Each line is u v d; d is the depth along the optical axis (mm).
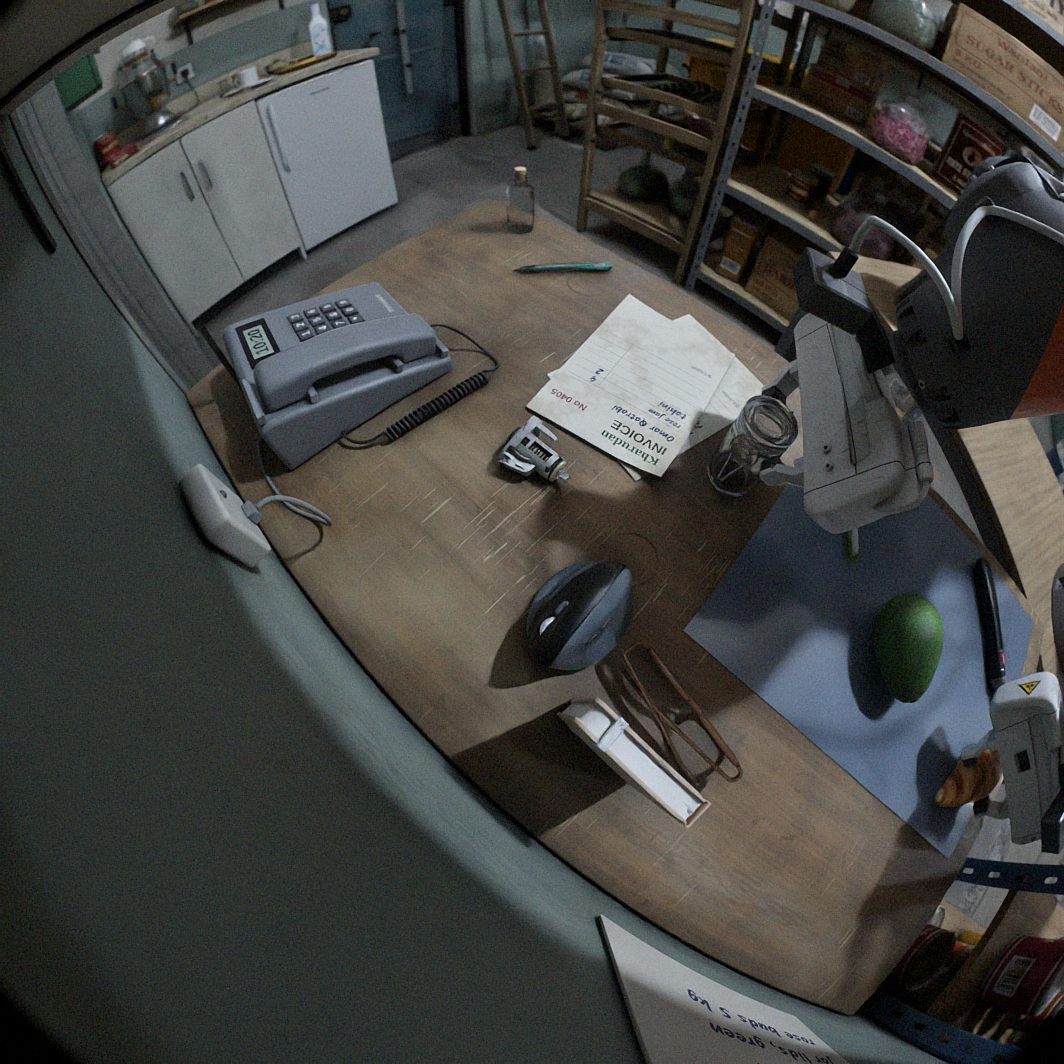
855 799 279
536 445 399
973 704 303
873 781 283
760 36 678
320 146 1359
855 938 210
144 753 66
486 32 1738
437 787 236
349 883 91
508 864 199
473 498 396
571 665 315
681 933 237
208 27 748
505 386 451
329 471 405
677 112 2499
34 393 96
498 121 2427
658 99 1099
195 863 53
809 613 354
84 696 59
